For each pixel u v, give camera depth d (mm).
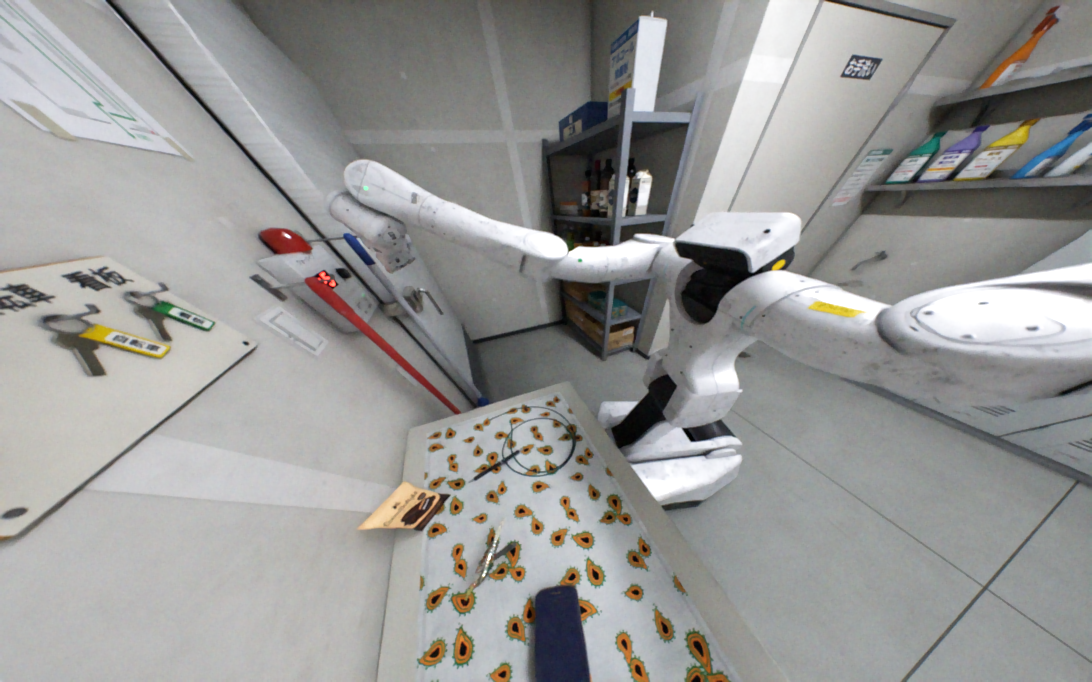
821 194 1261
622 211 1136
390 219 396
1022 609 743
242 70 477
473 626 330
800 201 1241
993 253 1205
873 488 1051
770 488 1077
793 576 836
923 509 975
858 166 1199
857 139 1079
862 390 1524
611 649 306
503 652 309
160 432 220
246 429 285
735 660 293
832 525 950
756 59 711
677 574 361
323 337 478
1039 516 932
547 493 470
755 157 955
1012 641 694
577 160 1517
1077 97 932
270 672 219
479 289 1927
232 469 256
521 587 360
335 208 377
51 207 217
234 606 216
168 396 227
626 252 464
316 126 745
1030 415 1052
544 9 1049
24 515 146
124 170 282
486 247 407
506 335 2411
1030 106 1007
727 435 902
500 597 352
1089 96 916
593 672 292
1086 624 711
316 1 856
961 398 179
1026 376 141
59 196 224
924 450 1177
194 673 183
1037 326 137
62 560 156
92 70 295
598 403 1575
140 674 164
